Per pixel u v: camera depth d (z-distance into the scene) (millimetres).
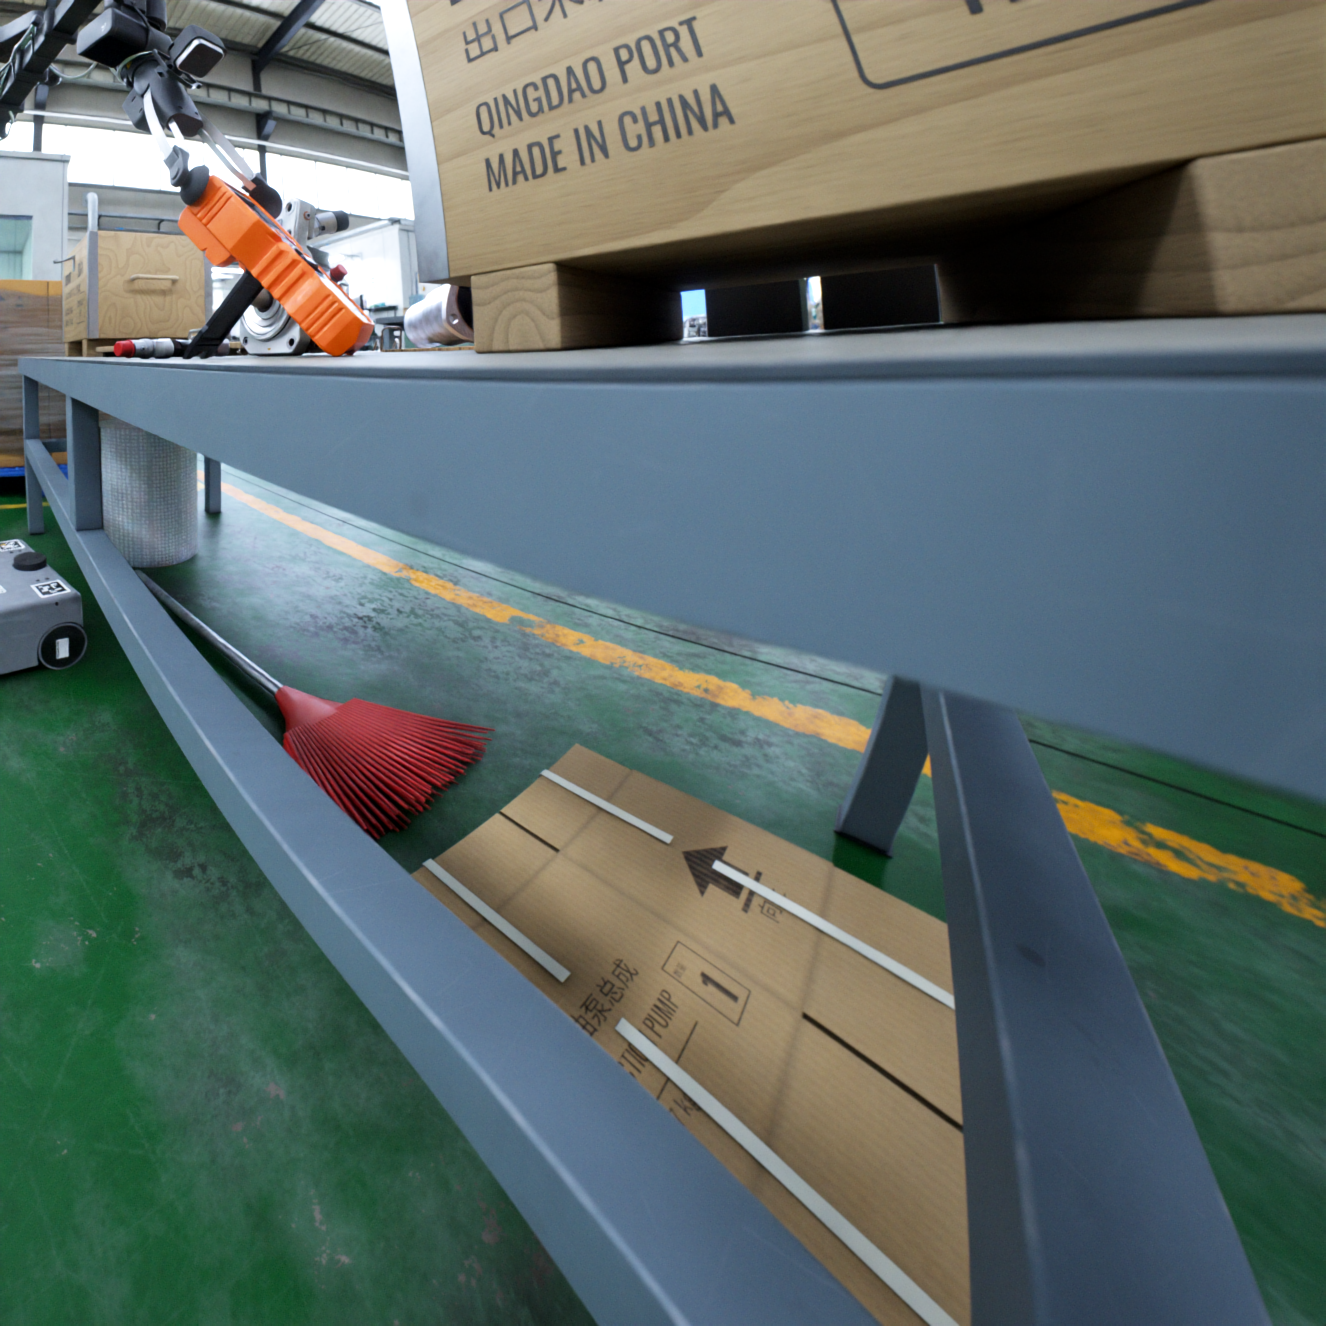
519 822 322
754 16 116
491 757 487
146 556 1334
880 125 76
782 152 118
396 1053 140
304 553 1385
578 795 326
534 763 448
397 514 146
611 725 459
